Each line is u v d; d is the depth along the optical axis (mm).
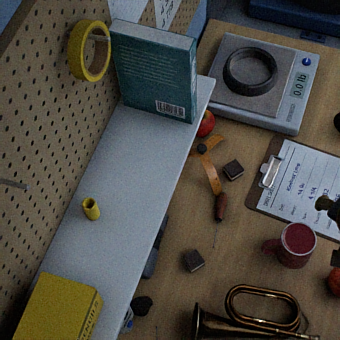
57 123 847
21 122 738
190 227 1394
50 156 857
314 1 1735
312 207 1401
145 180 1004
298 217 1390
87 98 934
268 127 1498
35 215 865
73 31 772
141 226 963
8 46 656
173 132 1049
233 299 1305
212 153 1490
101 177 1011
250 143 1500
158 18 1187
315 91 1569
